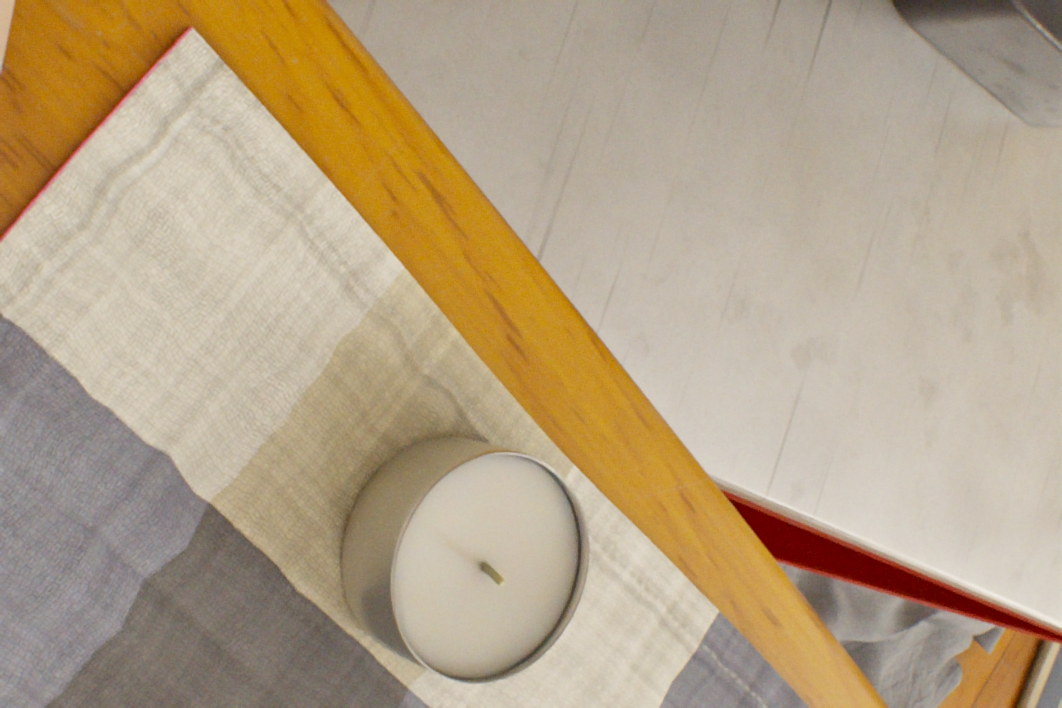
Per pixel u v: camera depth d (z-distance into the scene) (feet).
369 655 0.785
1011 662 5.361
